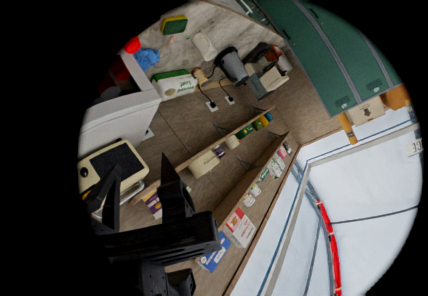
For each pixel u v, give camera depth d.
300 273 1.887
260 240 1.598
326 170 2.632
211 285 0.723
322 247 2.560
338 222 2.759
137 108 0.398
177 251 0.106
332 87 1.302
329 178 2.683
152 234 0.107
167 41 0.552
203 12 0.514
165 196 0.119
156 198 0.575
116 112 0.342
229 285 0.780
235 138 1.028
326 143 2.402
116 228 0.141
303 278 1.896
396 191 2.191
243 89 1.616
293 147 2.043
